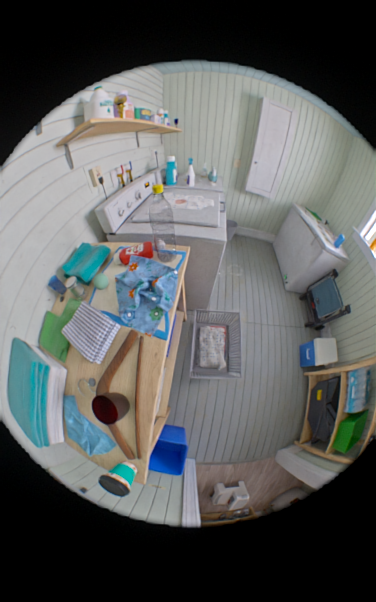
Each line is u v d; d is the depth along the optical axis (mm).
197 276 850
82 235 534
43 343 296
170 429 738
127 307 395
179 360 1141
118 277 478
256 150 829
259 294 1510
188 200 740
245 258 1794
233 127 702
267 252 1898
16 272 190
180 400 957
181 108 527
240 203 1604
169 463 492
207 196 798
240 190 1434
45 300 361
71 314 386
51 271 379
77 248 521
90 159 341
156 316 408
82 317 328
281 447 602
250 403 933
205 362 1073
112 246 573
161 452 623
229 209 1726
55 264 396
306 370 1040
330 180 757
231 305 1430
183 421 857
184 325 1309
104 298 433
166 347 370
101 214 497
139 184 671
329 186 839
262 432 753
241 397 969
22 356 148
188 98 391
